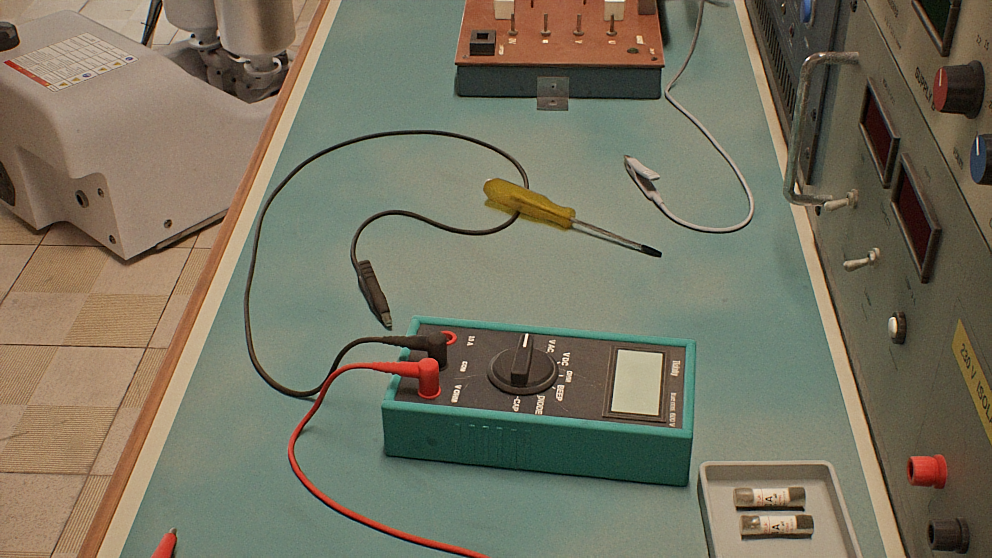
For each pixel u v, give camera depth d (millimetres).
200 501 664
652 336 713
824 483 662
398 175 948
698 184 931
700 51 1126
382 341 693
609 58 1034
